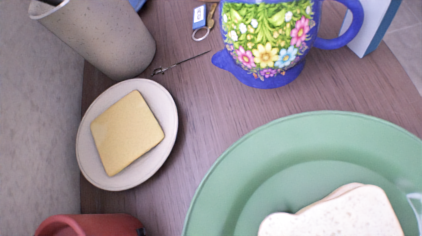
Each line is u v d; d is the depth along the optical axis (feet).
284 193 0.648
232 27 0.592
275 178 0.670
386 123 0.588
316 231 0.519
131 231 0.657
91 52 0.812
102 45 0.795
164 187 0.783
